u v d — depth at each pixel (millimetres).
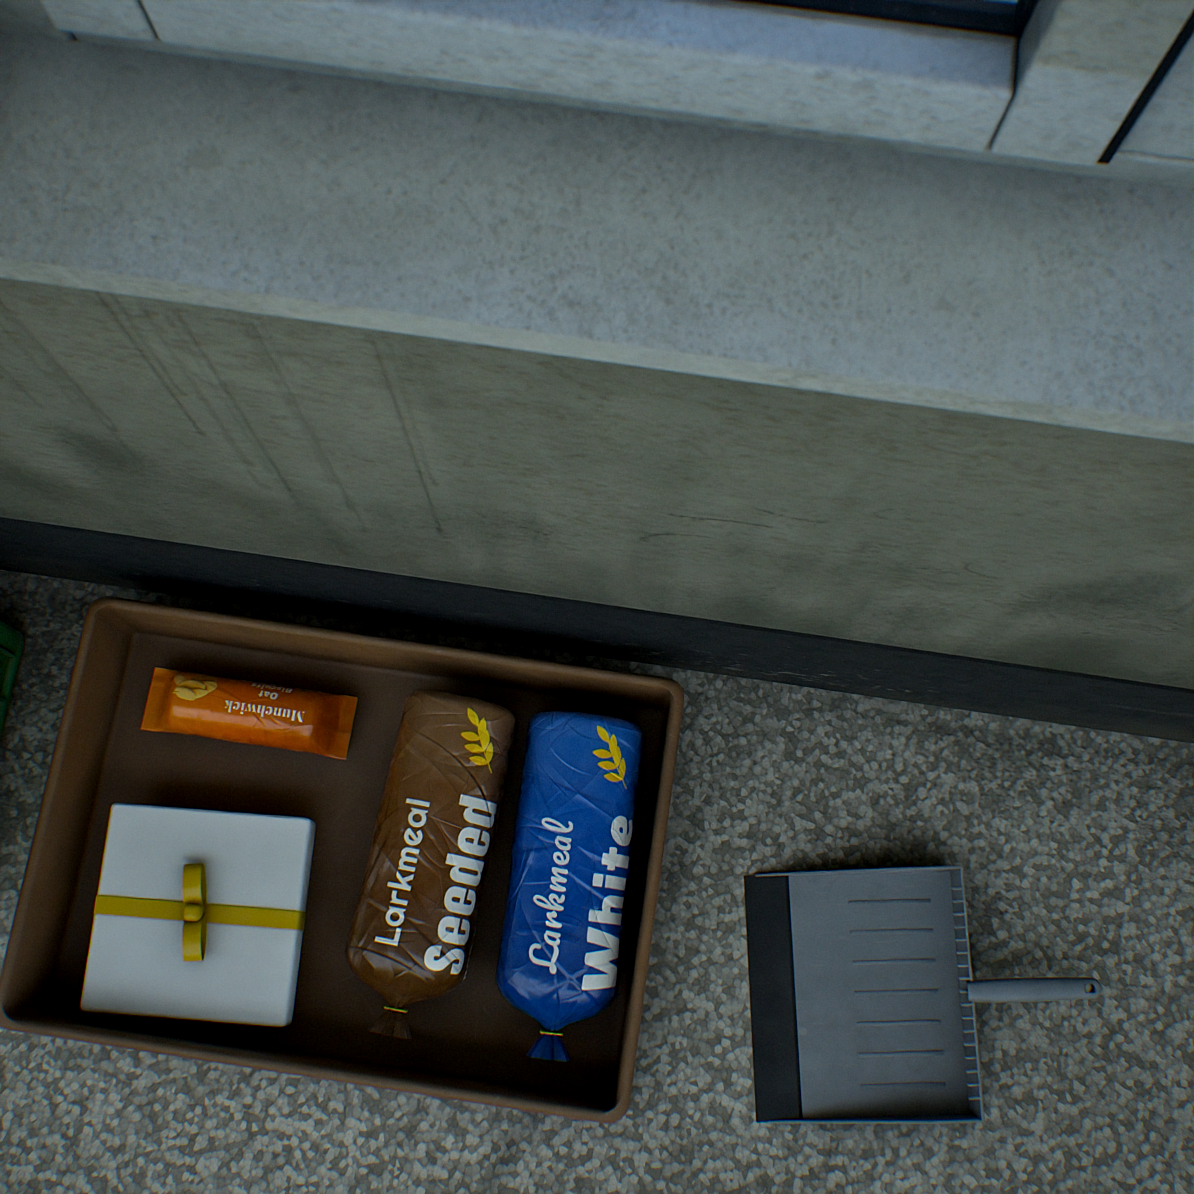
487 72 677
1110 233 706
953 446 866
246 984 1433
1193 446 814
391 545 1284
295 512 1225
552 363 834
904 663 1414
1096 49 598
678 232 710
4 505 1351
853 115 667
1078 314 703
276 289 712
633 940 1515
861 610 1262
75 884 1525
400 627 1605
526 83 681
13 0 699
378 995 1503
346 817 1546
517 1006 1411
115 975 1435
